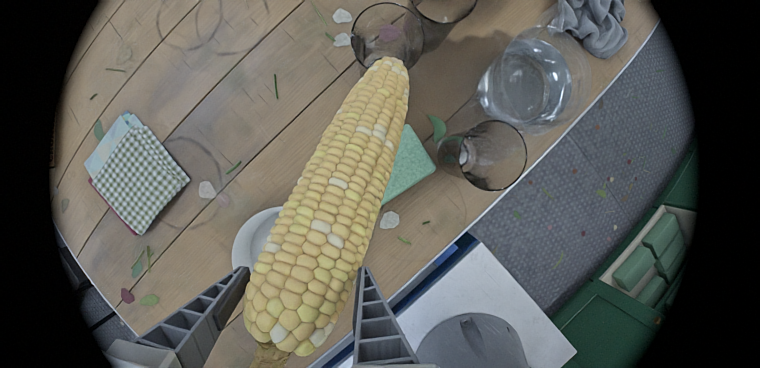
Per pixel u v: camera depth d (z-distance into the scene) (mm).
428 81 447
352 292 469
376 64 177
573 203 1405
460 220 466
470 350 471
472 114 454
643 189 1416
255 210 453
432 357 504
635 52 456
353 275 127
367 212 134
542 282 1431
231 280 119
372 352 89
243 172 448
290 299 107
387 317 97
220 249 456
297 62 438
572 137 1379
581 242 1423
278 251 118
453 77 448
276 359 110
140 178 428
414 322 546
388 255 466
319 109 445
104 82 428
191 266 456
